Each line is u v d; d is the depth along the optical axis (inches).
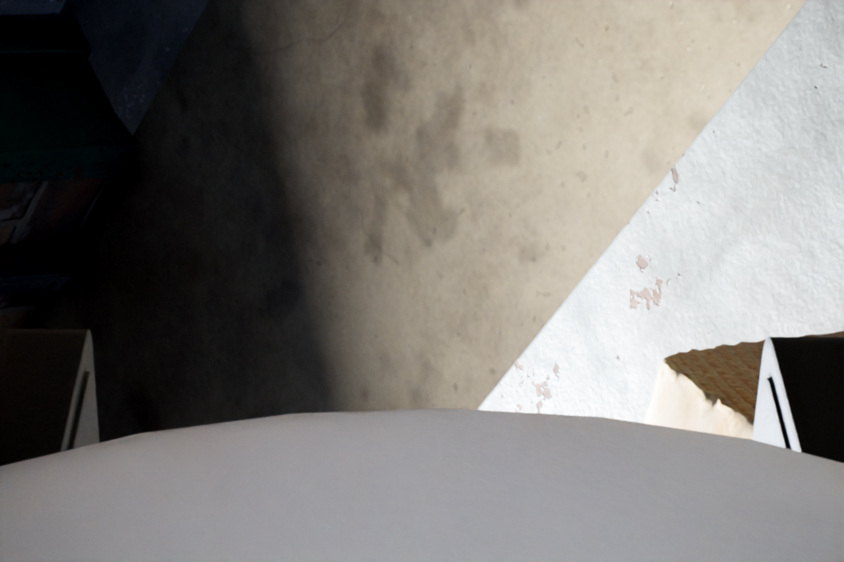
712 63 66.32
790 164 19.60
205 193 87.65
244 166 85.43
